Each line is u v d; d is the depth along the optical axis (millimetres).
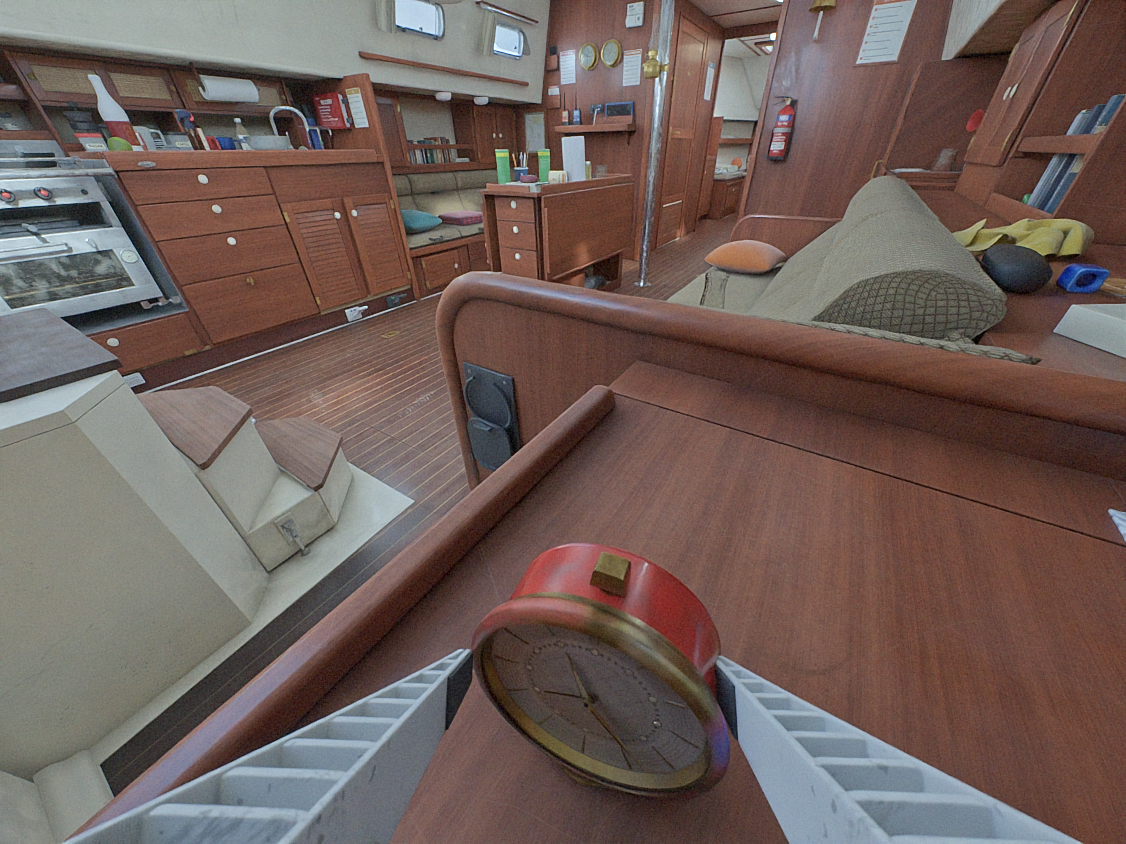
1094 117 844
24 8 1404
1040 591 209
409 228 2764
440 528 217
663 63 2321
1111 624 194
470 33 2791
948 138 2074
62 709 683
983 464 293
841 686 173
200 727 144
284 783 67
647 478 283
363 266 2502
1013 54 1373
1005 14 1330
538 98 3589
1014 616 198
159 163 1652
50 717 673
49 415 574
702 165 4782
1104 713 164
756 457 302
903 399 326
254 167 1914
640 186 3529
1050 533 240
